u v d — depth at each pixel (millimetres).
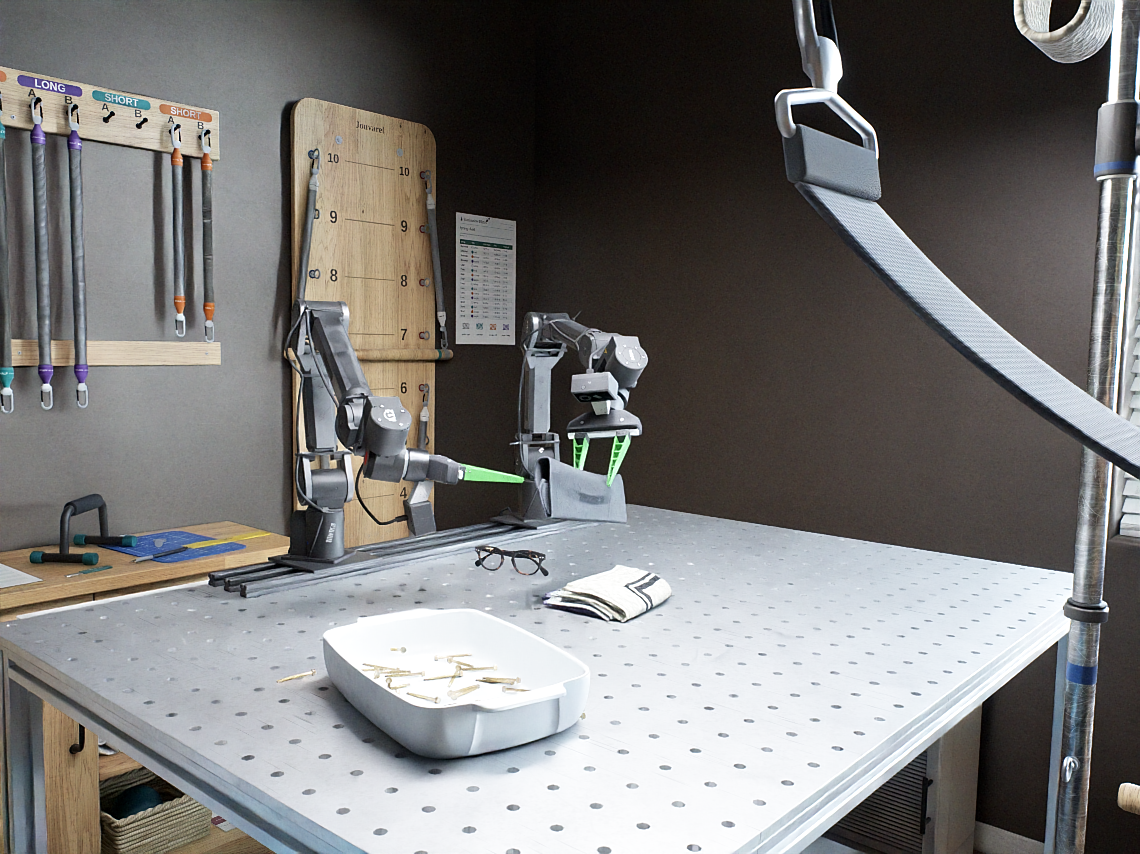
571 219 3283
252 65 2547
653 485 3117
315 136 2663
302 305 1576
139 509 2407
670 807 829
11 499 2182
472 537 1881
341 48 2751
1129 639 2232
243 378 2596
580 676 976
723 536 2006
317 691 1085
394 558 1675
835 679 1156
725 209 2880
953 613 1455
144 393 2394
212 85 2468
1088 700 1146
